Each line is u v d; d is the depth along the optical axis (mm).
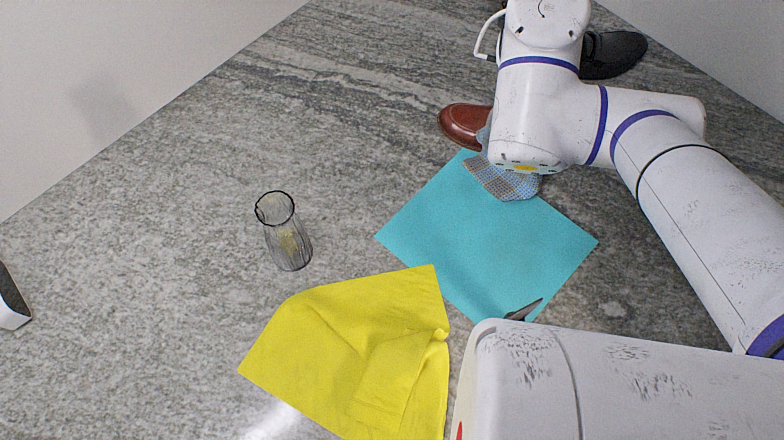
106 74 1148
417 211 1202
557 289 1131
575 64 725
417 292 1130
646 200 551
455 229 1185
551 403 201
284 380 1064
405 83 1338
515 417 197
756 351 318
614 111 698
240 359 1083
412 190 1225
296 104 1317
